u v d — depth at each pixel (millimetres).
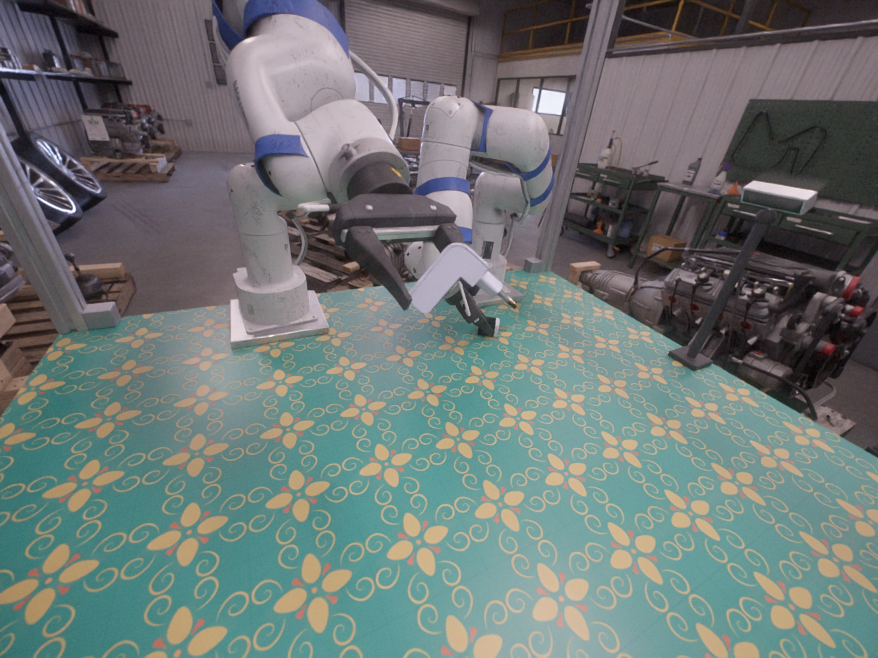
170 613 314
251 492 415
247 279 673
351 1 8597
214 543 365
